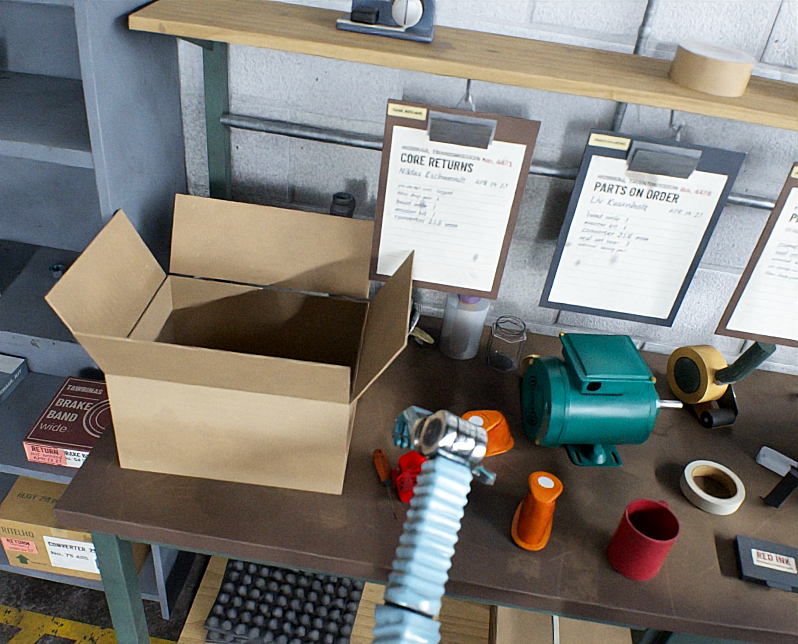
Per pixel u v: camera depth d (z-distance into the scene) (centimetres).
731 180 104.4
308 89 133.2
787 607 106.1
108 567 118.3
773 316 116.8
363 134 136.9
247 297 125.6
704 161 103.2
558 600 103.7
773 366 157.0
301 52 102.8
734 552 113.8
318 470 111.0
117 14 105.5
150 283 118.6
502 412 134.8
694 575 109.4
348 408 102.6
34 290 146.1
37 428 159.4
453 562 106.3
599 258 114.4
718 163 103.1
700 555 112.6
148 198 128.8
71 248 159.6
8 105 122.0
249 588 168.9
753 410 144.0
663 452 131.0
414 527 86.9
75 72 135.1
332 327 128.2
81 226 155.8
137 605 128.7
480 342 152.4
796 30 116.5
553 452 127.7
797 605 106.5
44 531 173.5
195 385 102.1
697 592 106.8
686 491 122.2
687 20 118.2
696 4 116.5
